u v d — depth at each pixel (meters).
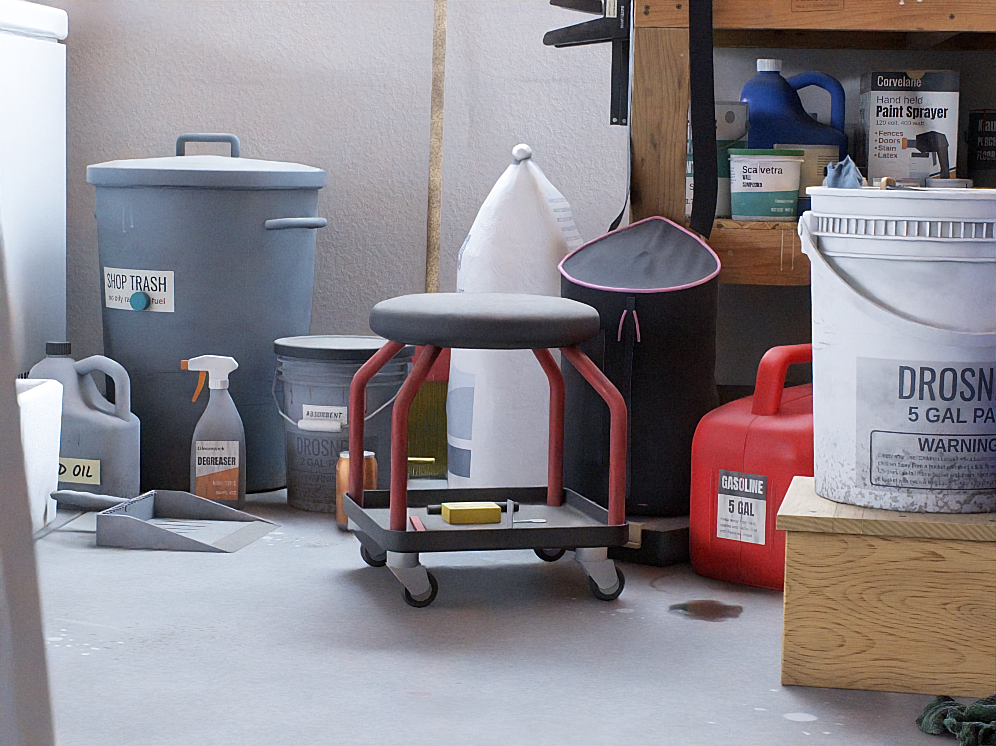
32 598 0.473
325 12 4.035
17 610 0.461
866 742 2.221
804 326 4.007
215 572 3.043
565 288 3.215
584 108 4.006
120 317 3.709
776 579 2.977
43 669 0.484
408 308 2.860
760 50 3.964
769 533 2.977
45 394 3.304
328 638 2.647
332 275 4.083
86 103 4.096
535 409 3.443
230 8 4.051
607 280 3.195
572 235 3.491
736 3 3.356
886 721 2.306
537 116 4.016
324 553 3.201
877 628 2.426
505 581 3.018
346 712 2.301
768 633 2.721
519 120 4.020
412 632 2.688
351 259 4.077
